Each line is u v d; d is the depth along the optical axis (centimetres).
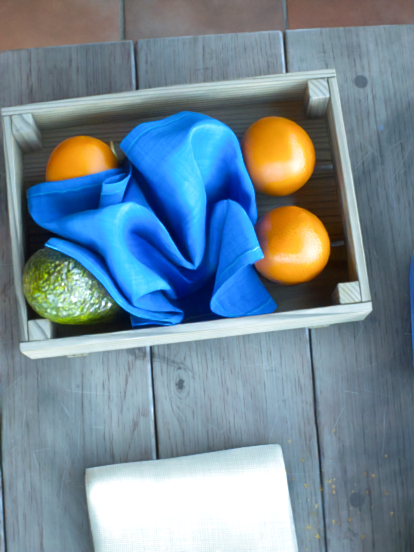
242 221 89.0
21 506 92.1
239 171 91.4
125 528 90.4
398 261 96.1
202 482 89.9
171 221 93.1
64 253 87.3
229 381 94.2
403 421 93.3
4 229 97.1
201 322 88.2
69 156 90.2
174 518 90.7
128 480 89.7
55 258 86.8
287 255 88.3
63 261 86.7
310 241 88.5
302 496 92.1
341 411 93.5
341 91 99.4
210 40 100.6
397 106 99.1
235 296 91.6
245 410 93.6
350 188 90.3
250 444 93.0
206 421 93.5
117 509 90.2
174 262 92.9
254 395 93.9
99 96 92.2
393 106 99.1
